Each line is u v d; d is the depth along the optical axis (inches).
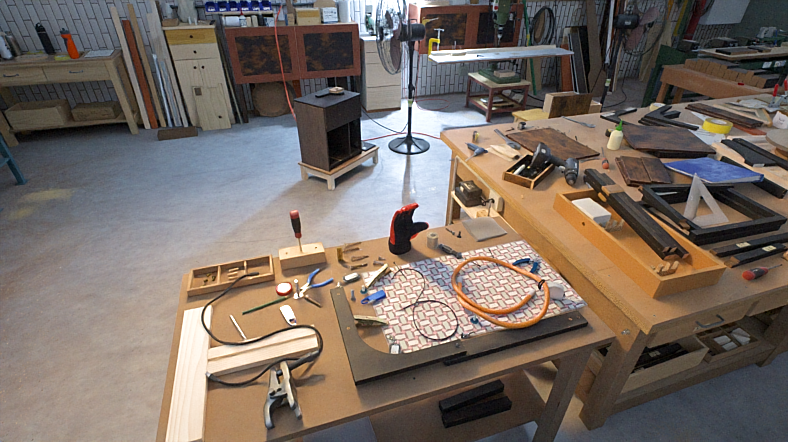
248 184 132.06
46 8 148.24
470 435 55.86
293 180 134.68
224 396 38.87
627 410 68.41
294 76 172.21
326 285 51.82
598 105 137.57
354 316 45.43
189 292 49.38
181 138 163.02
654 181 74.10
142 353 76.85
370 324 45.89
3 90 154.73
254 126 174.85
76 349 77.44
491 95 175.86
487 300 49.89
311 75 174.18
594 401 62.77
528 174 77.23
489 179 77.58
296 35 164.07
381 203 123.15
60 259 99.52
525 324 45.09
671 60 172.88
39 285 91.85
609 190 64.57
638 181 74.13
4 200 122.09
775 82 140.12
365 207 121.14
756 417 67.64
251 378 40.53
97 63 148.78
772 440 64.47
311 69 173.13
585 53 217.36
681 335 55.51
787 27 227.76
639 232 59.50
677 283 50.22
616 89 228.35
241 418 37.07
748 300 51.95
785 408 69.04
